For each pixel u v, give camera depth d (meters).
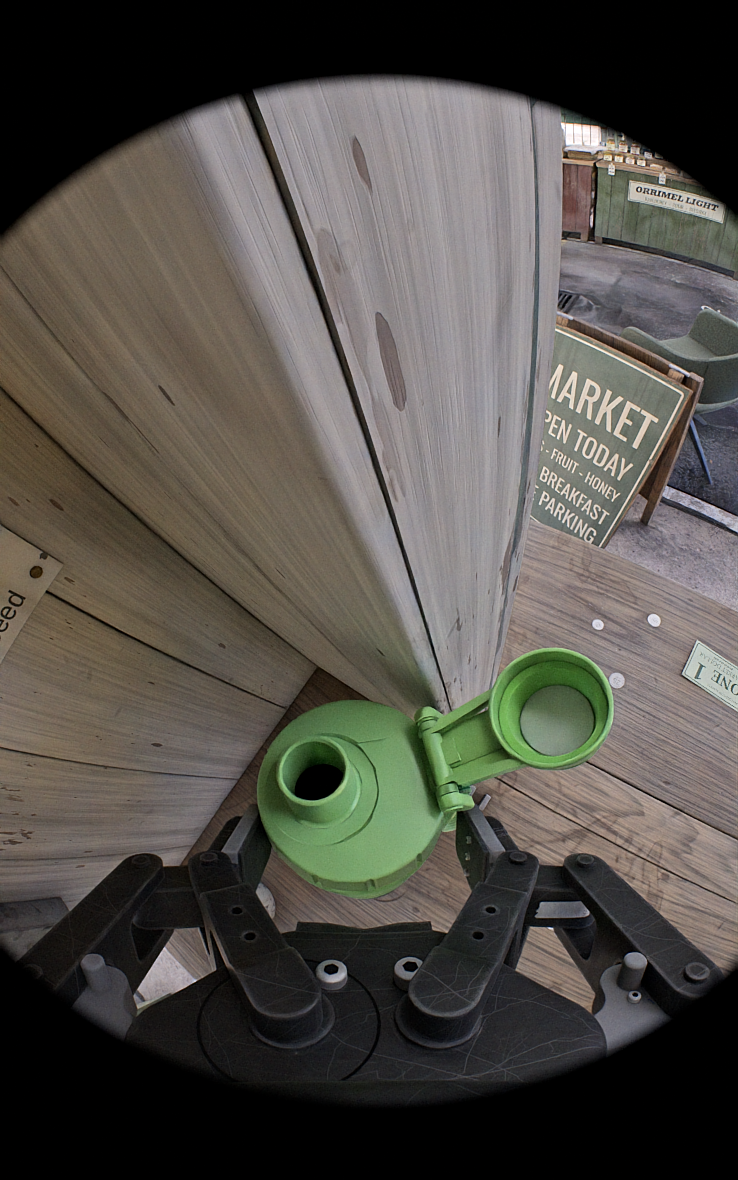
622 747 0.494
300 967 0.054
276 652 0.538
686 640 0.533
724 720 0.467
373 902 0.474
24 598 0.230
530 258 0.060
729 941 0.326
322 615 0.138
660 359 0.872
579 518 1.335
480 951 0.060
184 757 0.459
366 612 0.093
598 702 0.114
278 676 0.568
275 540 0.085
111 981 0.052
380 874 0.109
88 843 0.362
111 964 0.058
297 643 0.415
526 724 0.134
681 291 2.391
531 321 0.074
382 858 0.112
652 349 1.279
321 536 0.065
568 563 0.635
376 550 0.063
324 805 0.107
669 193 2.117
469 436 0.072
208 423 0.051
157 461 0.089
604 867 0.089
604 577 0.610
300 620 0.196
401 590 0.078
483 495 0.095
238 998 0.051
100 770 0.348
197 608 0.384
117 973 0.055
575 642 0.576
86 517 0.252
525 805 0.492
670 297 2.366
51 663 0.268
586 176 2.425
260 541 0.095
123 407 0.067
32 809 0.285
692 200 2.039
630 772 0.476
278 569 0.113
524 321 0.071
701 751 0.460
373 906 0.471
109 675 0.322
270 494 0.062
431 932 0.073
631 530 1.603
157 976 1.152
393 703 0.339
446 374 0.055
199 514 0.114
